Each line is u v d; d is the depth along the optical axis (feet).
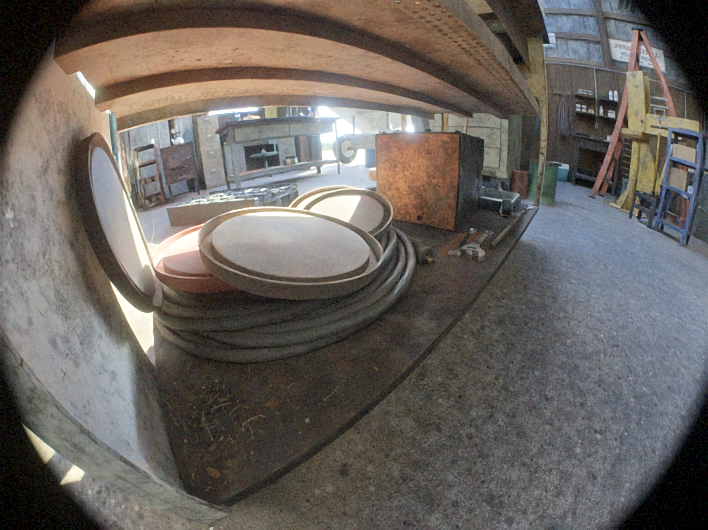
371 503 0.663
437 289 1.263
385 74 1.511
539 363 1.207
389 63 1.076
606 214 4.528
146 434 0.401
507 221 2.282
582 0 4.408
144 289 0.784
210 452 0.490
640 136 3.676
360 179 8.820
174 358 0.827
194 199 5.584
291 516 0.593
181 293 1.047
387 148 2.112
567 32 6.667
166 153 8.207
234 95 1.559
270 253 0.963
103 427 0.236
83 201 0.419
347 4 0.565
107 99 0.574
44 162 0.227
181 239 1.225
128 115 1.040
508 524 0.443
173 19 0.349
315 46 0.799
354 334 0.998
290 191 5.114
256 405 0.676
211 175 11.704
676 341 0.794
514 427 0.879
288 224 1.320
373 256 1.301
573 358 1.155
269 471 0.471
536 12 1.311
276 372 0.814
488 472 0.705
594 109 7.868
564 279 2.024
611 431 0.601
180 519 0.436
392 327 1.024
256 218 1.304
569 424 0.771
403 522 0.568
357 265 1.040
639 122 3.548
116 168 0.832
